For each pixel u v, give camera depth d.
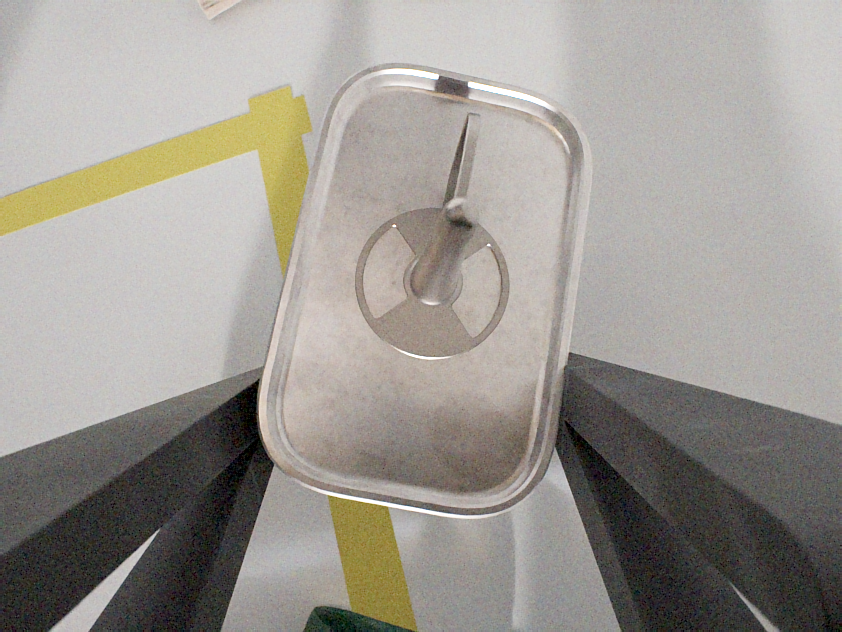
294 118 0.293
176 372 0.261
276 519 0.236
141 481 0.069
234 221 0.280
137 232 0.285
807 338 0.230
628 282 0.246
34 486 0.062
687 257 0.246
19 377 0.271
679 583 0.081
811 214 0.244
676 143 0.262
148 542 0.240
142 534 0.069
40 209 0.297
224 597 0.090
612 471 0.095
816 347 0.229
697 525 0.060
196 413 0.086
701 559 0.083
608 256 0.251
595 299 0.246
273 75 0.303
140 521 0.068
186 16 0.323
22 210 0.299
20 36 0.337
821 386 0.224
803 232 0.243
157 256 0.280
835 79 0.261
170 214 0.286
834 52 0.265
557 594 0.215
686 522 0.063
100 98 0.314
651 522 0.088
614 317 0.243
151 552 0.089
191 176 0.291
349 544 0.230
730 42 0.274
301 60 0.303
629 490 0.092
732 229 0.247
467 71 0.288
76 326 0.275
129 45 0.323
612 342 0.240
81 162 0.303
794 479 0.053
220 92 0.304
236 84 0.304
